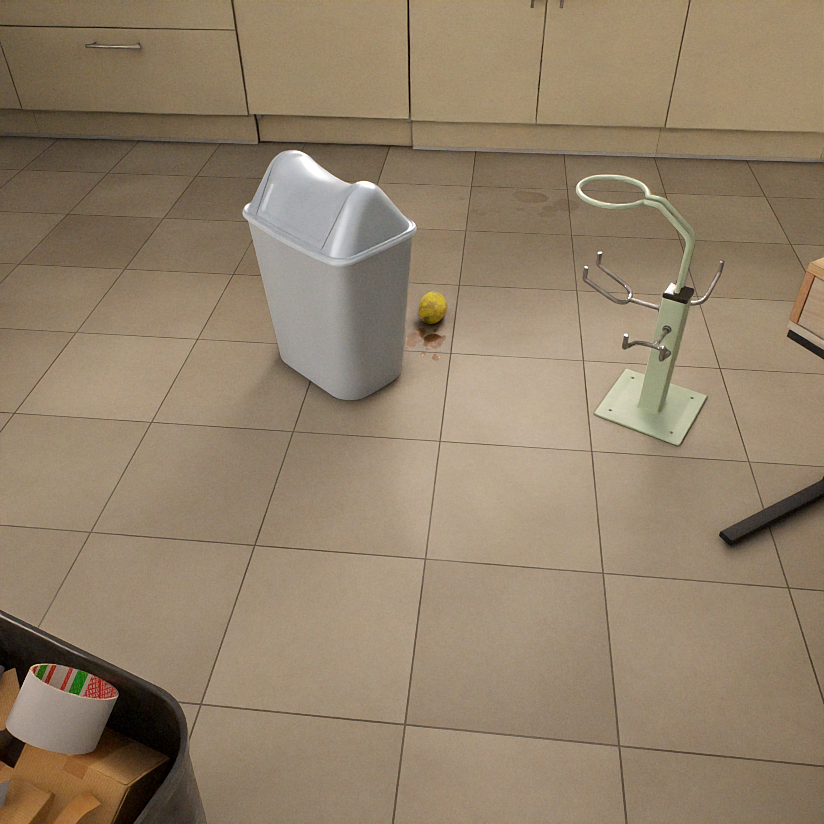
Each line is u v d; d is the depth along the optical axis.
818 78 2.602
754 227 2.465
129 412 1.809
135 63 2.818
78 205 2.638
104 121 3.041
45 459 1.692
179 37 2.742
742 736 1.203
